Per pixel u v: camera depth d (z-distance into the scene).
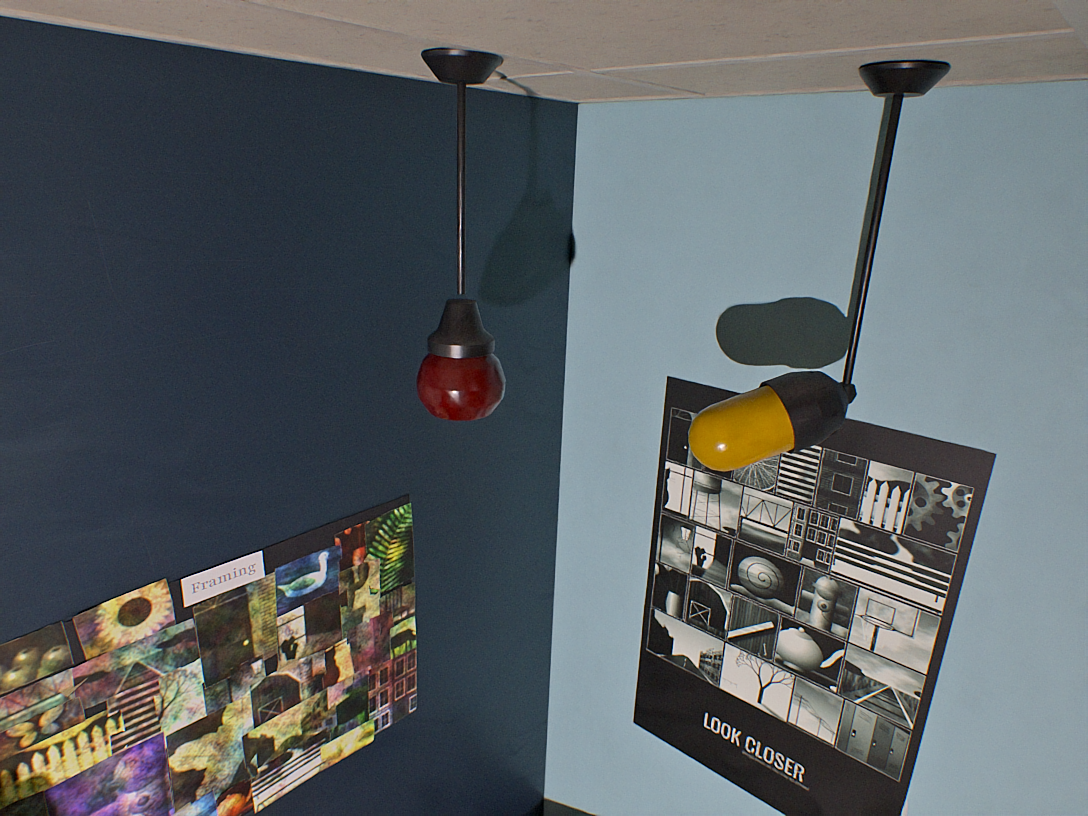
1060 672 1.134
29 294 0.858
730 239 1.343
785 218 1.265
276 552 1.208
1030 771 1.197
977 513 1.161
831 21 0.685
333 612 1.333
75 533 0.963
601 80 1.164
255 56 0.988
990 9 0.621
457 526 1.538
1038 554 1.118
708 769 1.668
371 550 1.367
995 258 1.069
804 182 1.230
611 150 1.473
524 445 1.643
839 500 1.311
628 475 1.633
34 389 0.886
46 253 0.861
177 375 1.014
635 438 1.597
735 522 1.470
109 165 0.888
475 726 1.767
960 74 0.974
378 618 1.423
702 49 0.855
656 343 1.504
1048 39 0.736
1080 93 0.964
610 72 1.050
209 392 1.055
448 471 1.477
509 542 1.689
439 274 1.331
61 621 0.975
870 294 1.198
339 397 1.230
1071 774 1.157
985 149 1.047
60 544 0.952
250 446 1.126
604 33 0.781
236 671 1.204
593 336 1.612
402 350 1.309
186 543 1.085
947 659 1.247
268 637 1.236
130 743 1.093
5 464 0.882
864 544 1.299
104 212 0.897
